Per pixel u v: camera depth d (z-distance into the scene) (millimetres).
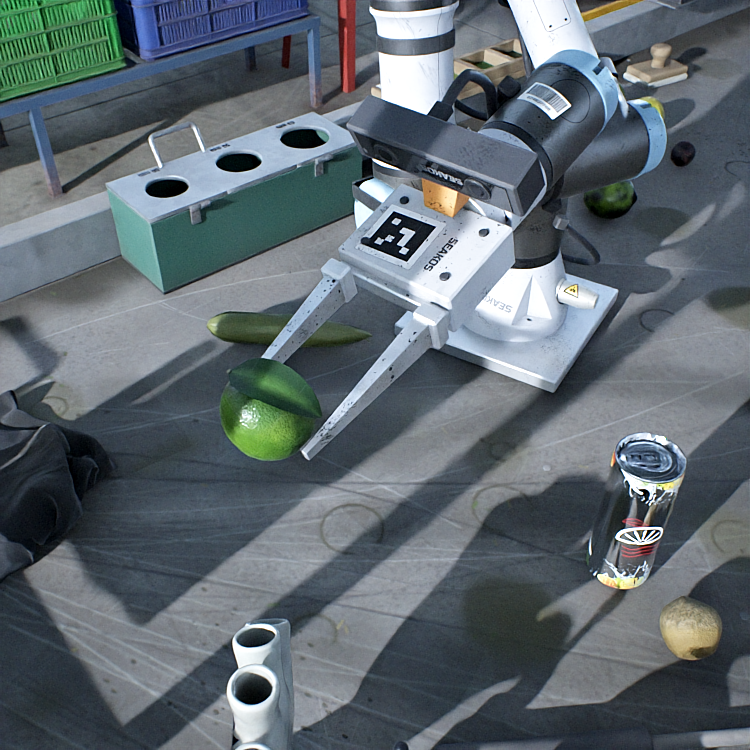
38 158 2784
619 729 622
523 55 799
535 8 720
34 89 2408
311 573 744
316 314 553
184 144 2855
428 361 949
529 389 915
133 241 1039
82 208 1050
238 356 956
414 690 665
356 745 633
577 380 925
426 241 552
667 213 1173
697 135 1339
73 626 707
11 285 1024
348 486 816
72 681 671
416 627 705
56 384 922
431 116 526
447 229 555
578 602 722
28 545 747
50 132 2917
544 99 586
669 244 1117
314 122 1145
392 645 693
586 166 695
